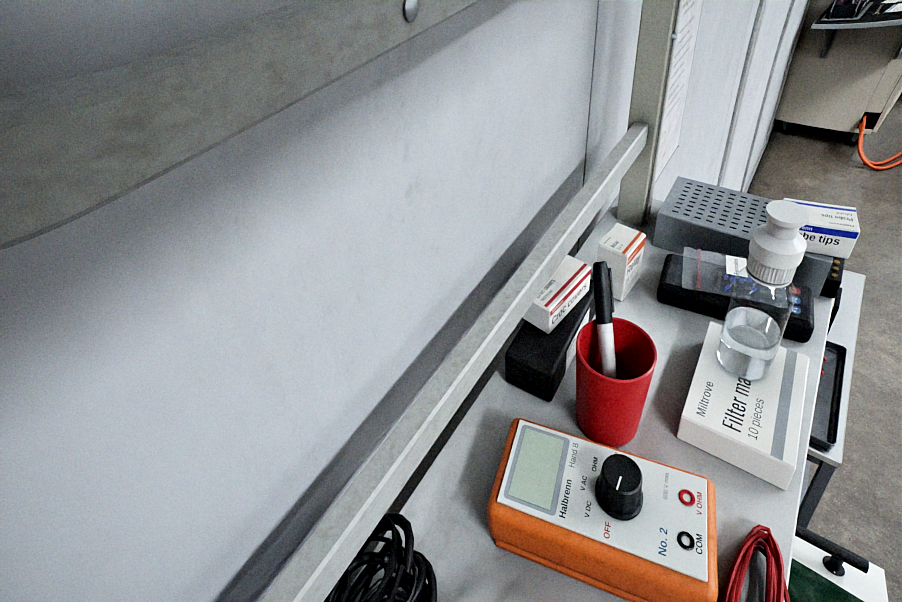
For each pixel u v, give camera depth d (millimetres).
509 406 547
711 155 1724
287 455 368
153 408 274
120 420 262
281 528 383
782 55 2969
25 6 201
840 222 599
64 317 230
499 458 505
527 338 561
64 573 262
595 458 444
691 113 1273
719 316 608
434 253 462
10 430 228
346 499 338
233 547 347
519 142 548
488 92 472
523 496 424
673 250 708
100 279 237
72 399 241
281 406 351
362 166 358
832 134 3757
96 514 265
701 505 410
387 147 375
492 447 514
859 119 3506
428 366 504
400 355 457
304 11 209
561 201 694
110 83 162
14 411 227
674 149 1203
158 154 173
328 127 325
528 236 631
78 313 234
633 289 662
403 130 386
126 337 253
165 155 175
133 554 287
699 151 1508
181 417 290
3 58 199
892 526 1855
